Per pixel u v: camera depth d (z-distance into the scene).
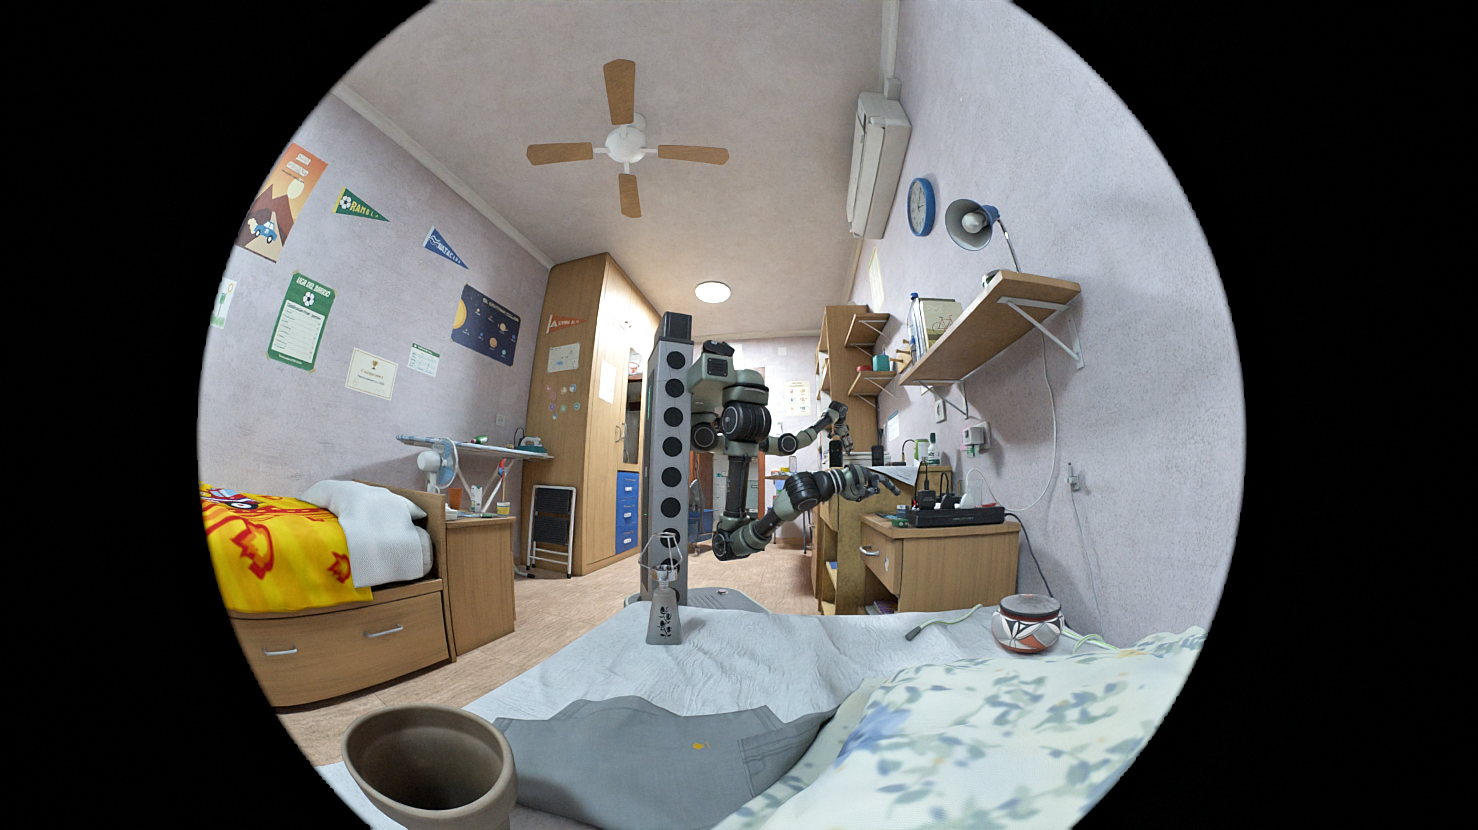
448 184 1.491
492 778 0.125
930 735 0.135
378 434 1.312
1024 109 0.362
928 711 0.163
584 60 0.954
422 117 0.944
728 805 0.174
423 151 1.182
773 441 1.474
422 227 1.407
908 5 0.490
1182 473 0.203
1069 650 0.292
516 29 0.657
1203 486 0.151
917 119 0.919
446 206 1.536
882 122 1.011
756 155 1.644
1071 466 0.487
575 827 0.138
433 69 0.667
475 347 1.982
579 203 1.986
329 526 0.571
